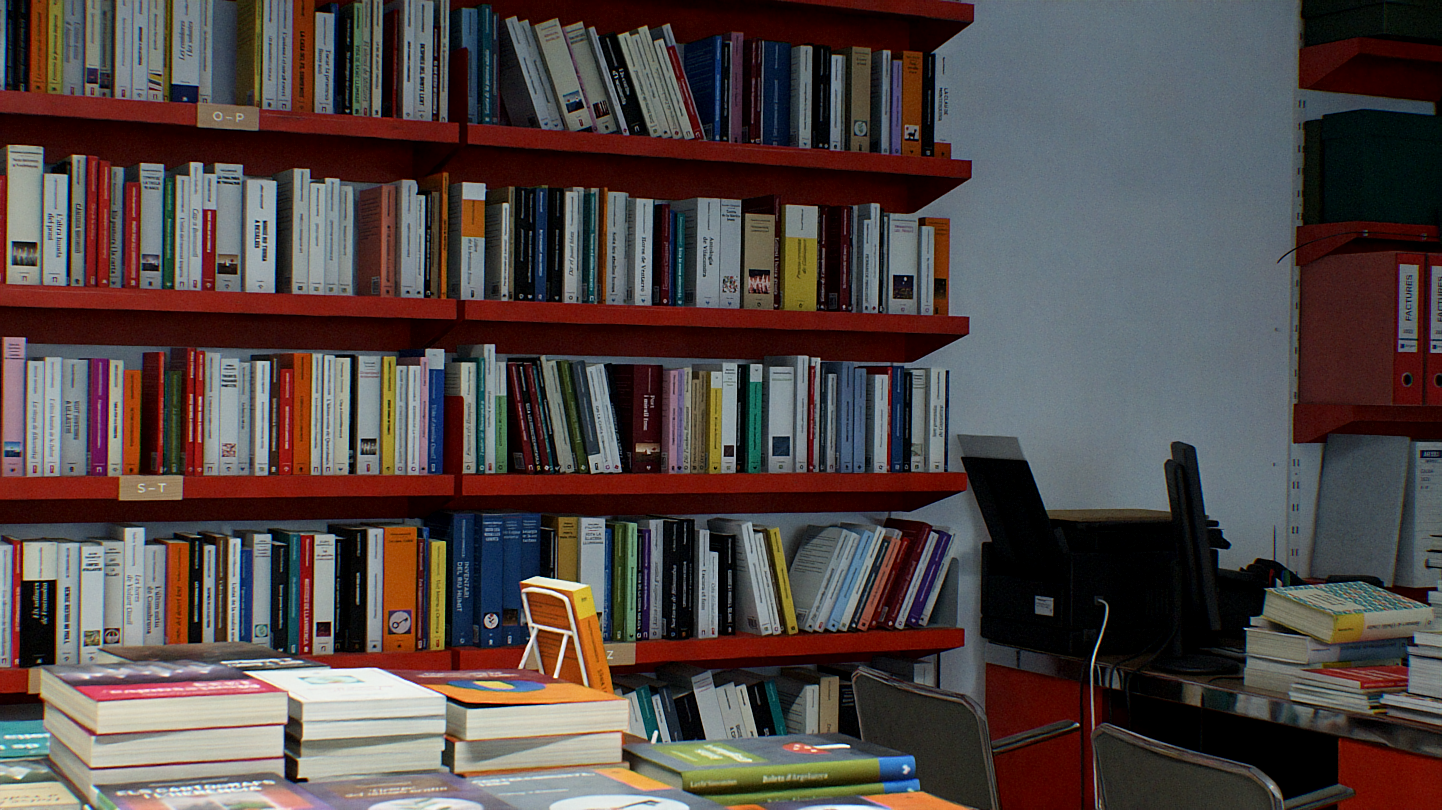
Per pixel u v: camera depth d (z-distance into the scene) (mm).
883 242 4157
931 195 4346
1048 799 4284
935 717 3437
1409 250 5047
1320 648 3719
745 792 1827
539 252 3840
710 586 4007
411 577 3737
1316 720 3604
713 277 3999
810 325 4062
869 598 4151
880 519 4426
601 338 4126
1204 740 4264
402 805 1624
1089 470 4661
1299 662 3722
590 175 4113
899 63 4167
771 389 4086
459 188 3800
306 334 3868
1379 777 3489
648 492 3914
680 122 3955
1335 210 4819
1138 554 4280
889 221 4174
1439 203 4847
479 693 1872
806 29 4320
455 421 3801
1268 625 3845
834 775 1859
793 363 4114
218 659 2039
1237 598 4631
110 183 3497
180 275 3550
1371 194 4756
